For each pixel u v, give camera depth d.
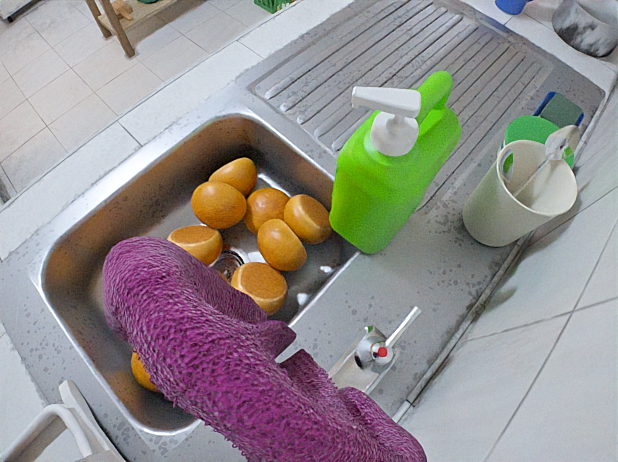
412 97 0.300
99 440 0.398
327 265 0.677
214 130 0.663
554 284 0.348
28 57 2.014
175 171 0.653
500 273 0.538
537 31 0.804
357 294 0.514
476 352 0.409
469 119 0.666
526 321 0.346
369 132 0.361
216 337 0.126
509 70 0.728
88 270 0.619
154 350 0.122
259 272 0.607
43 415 0.377
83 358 0.462
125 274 0.143
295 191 0.726
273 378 0.128
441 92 0.355
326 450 0.124
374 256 0.540
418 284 0.523
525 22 0.816
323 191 0.646
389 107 0.299
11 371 0.450
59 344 0.468
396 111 0.301
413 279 0.526
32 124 1.776
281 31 0.759
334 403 0.159
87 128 1.766
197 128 0.635
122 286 0.140
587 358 0.211
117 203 0.589
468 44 0.763
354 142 0.378
